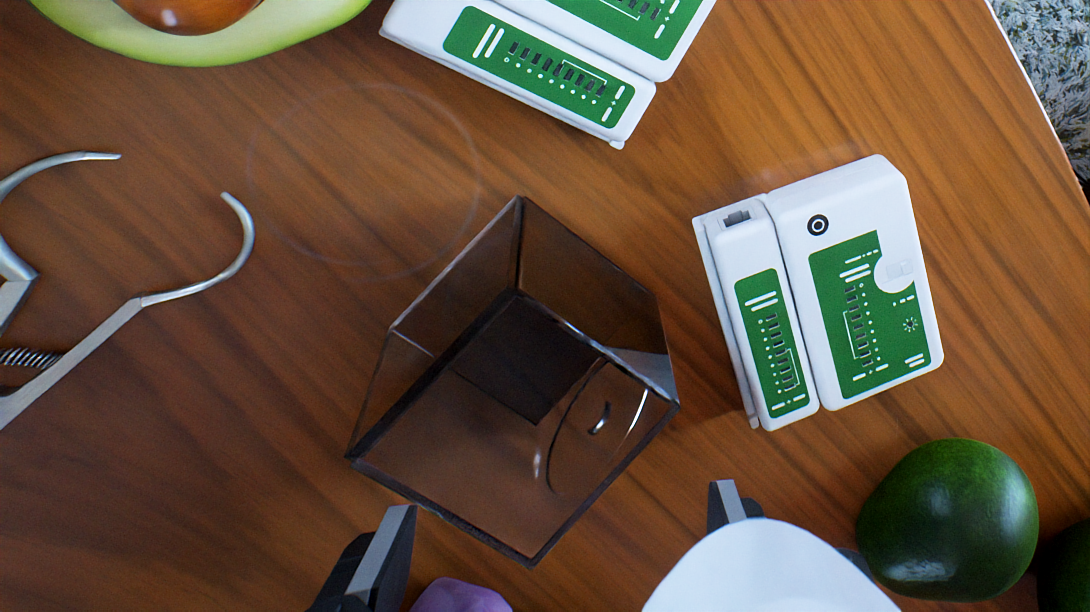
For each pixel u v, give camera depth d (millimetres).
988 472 396
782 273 358
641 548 392
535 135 342
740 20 357
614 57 318
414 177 332
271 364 330
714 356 384
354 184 326
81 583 329
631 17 317
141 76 300
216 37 278
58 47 292
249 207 317
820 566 86
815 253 358
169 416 324
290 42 286
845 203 358
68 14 261
